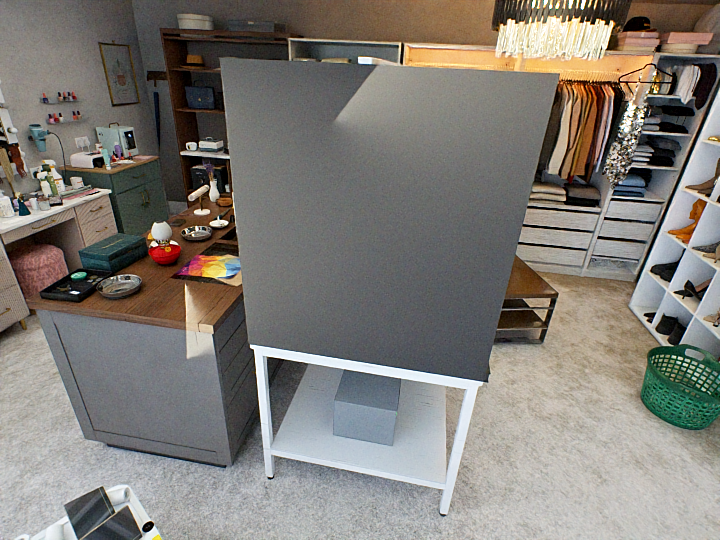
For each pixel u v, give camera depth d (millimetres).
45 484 1830
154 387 1704
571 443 2168
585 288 3794
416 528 1727
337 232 1241
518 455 2084
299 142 1139
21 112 3113
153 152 4701
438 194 1129
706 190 2810
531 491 1906
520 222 1120
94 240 3306
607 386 2586
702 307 2662
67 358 1710
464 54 3811
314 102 1083
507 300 3203
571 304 3512
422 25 3776
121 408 1804
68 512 1202
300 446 1807
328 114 1089
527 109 993
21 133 3131
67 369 1739
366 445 1827
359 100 1059
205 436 1795
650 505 1869
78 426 2125
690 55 3085
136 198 3778
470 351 1343
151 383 1695
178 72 4084
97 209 3257
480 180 1090
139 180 3788
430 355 1382
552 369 2714
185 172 4407
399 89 1028
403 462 1756
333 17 3867
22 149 3154
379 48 3906
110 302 1585
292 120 1115
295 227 1261
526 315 3013
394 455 1786
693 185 2928
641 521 1799
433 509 1806
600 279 3981
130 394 1750
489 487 1915
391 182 1140
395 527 1727
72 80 3526
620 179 3503
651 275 3231
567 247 4038
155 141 4714
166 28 3752
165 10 4085
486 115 1017
